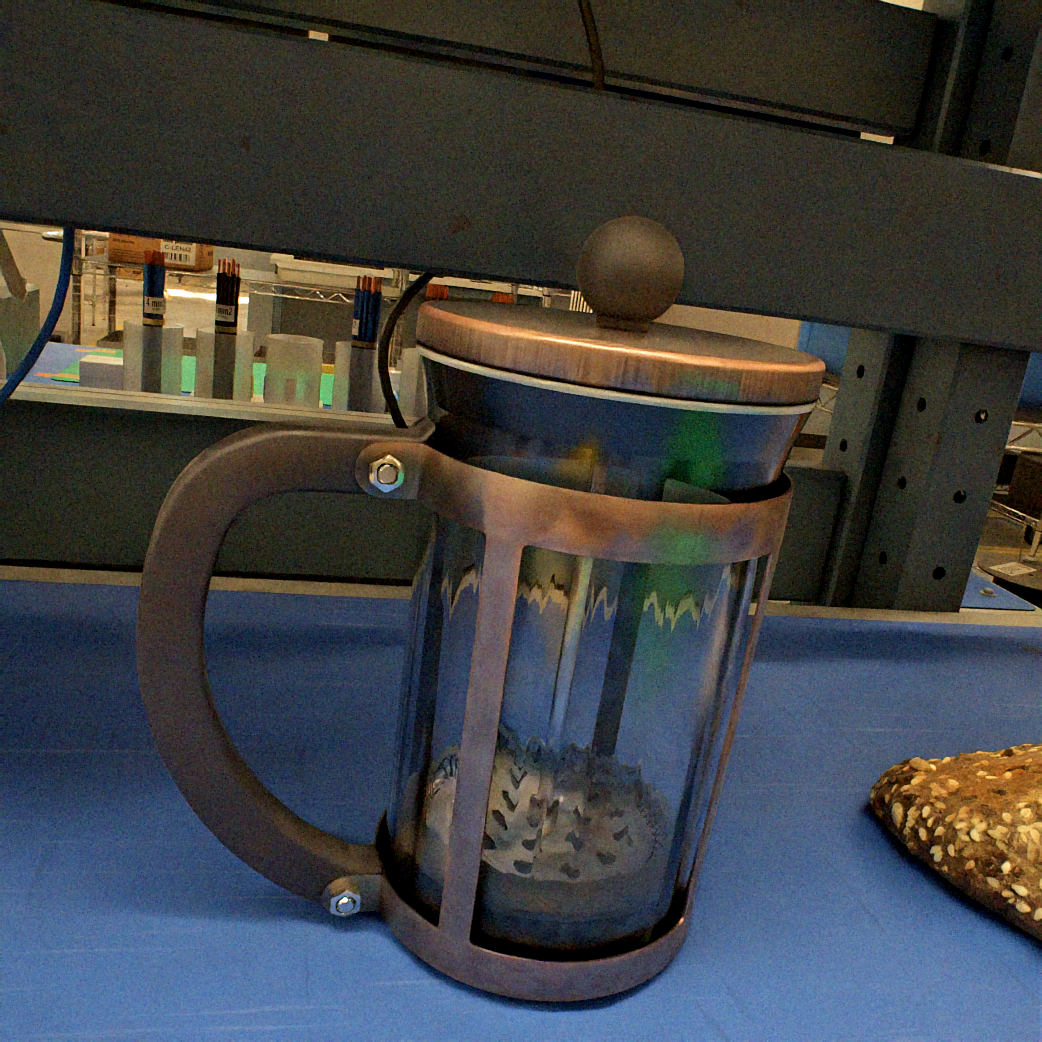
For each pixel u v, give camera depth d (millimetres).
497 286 5145
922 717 445
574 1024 240
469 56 539
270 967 245
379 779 336
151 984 234
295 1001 235
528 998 240
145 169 421
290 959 249
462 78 437
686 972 263
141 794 309
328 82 426
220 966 243
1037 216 518
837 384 1269
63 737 334
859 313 513
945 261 514
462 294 5159
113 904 259
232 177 429
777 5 547
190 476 215
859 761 396
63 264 473
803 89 565
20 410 519
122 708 358
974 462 582
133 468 540
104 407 530
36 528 539
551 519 205
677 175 471
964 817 313
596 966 240
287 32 543
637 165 465
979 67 556
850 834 341
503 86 442
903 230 504
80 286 2603
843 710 441
